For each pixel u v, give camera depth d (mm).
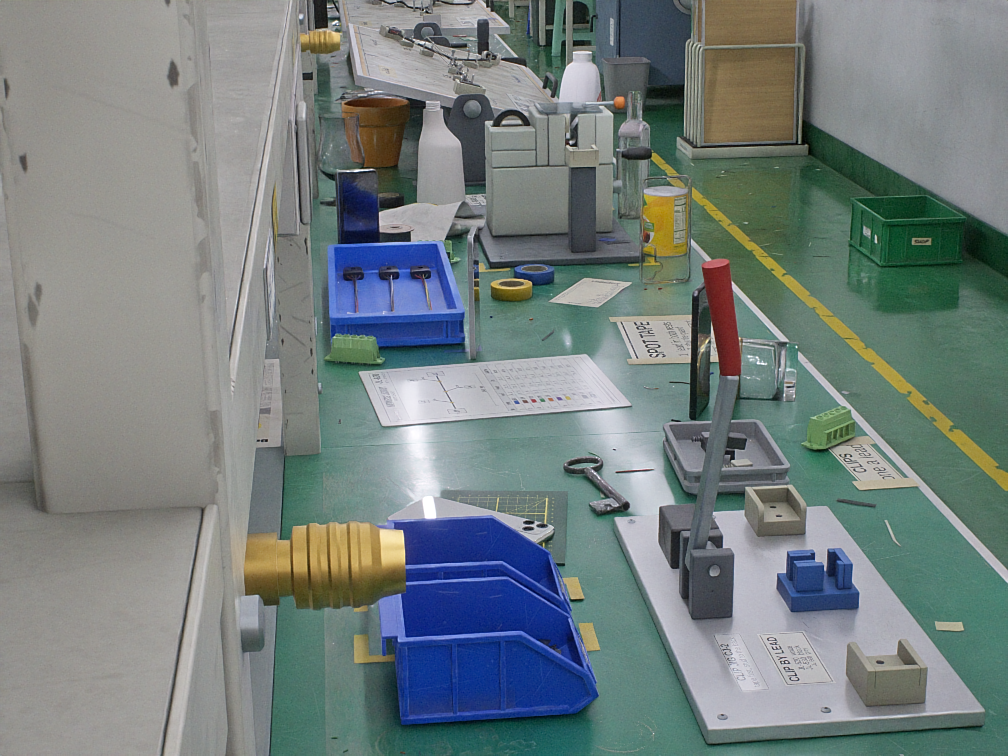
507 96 3483
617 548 1579
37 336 336
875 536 1598
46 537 336
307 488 1736
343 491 1727
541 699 1270
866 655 1335
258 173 707
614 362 2142
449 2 5240
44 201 328
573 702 1273
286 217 1247
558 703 1272
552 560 1467
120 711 268
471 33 4554
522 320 2335
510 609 1349
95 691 274
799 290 5540
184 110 325
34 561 325
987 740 1235
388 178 3338
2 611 304
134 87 323
